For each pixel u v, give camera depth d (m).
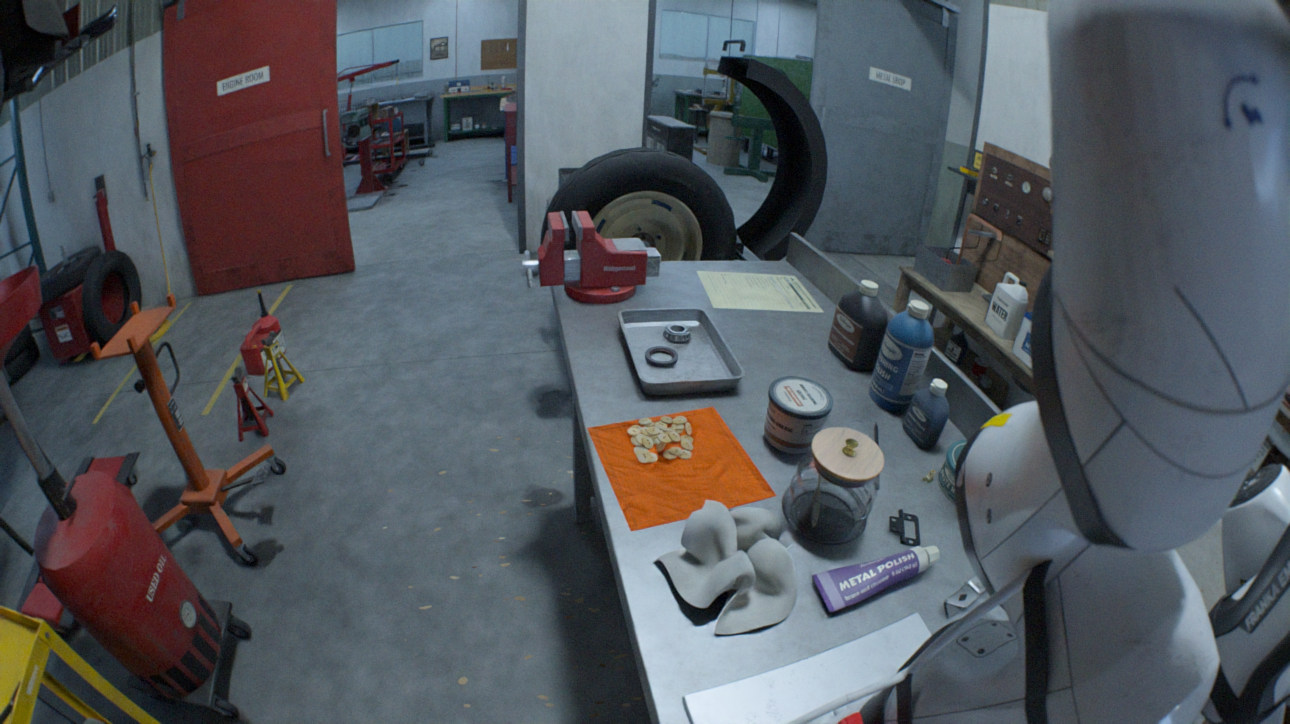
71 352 2.325
